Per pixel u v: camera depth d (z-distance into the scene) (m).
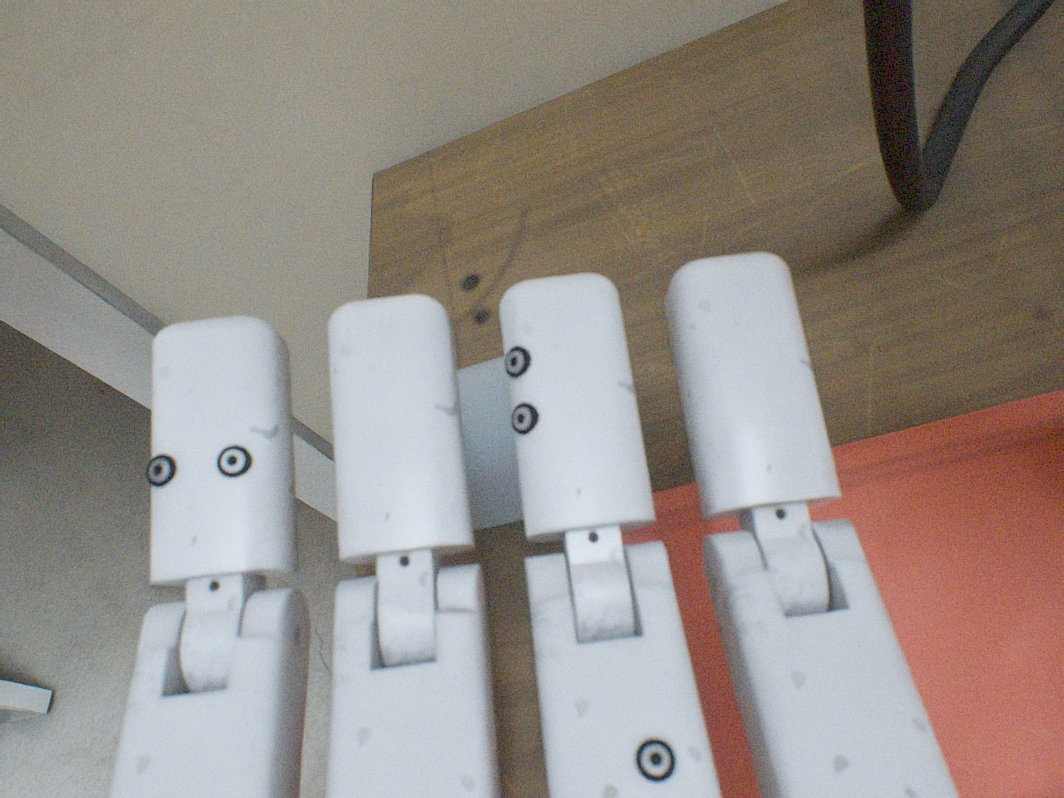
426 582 0.082
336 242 0.278
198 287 0.291
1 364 1.760
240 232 0.270
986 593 0.123
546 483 0.083
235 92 0.226
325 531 1.163
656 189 0.195
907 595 0.128
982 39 0.171
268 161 0.247
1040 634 0.118
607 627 0.081
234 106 0.229
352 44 0.216
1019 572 0.123
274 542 0.084
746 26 0.210
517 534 0.163
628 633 0.081
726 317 0.087
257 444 0.085
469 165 0.228
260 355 0.088
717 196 0.186
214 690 0.081
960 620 0.123
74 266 0.272
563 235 0.200
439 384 0.087
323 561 1.137
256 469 0.084
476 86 0.231
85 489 1.430
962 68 0.170
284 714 0.078
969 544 0.128
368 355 0.087
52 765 1.152
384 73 0.225
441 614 0.078
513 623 0.154
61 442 1.529
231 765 0.071
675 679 0.073
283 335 0.318
